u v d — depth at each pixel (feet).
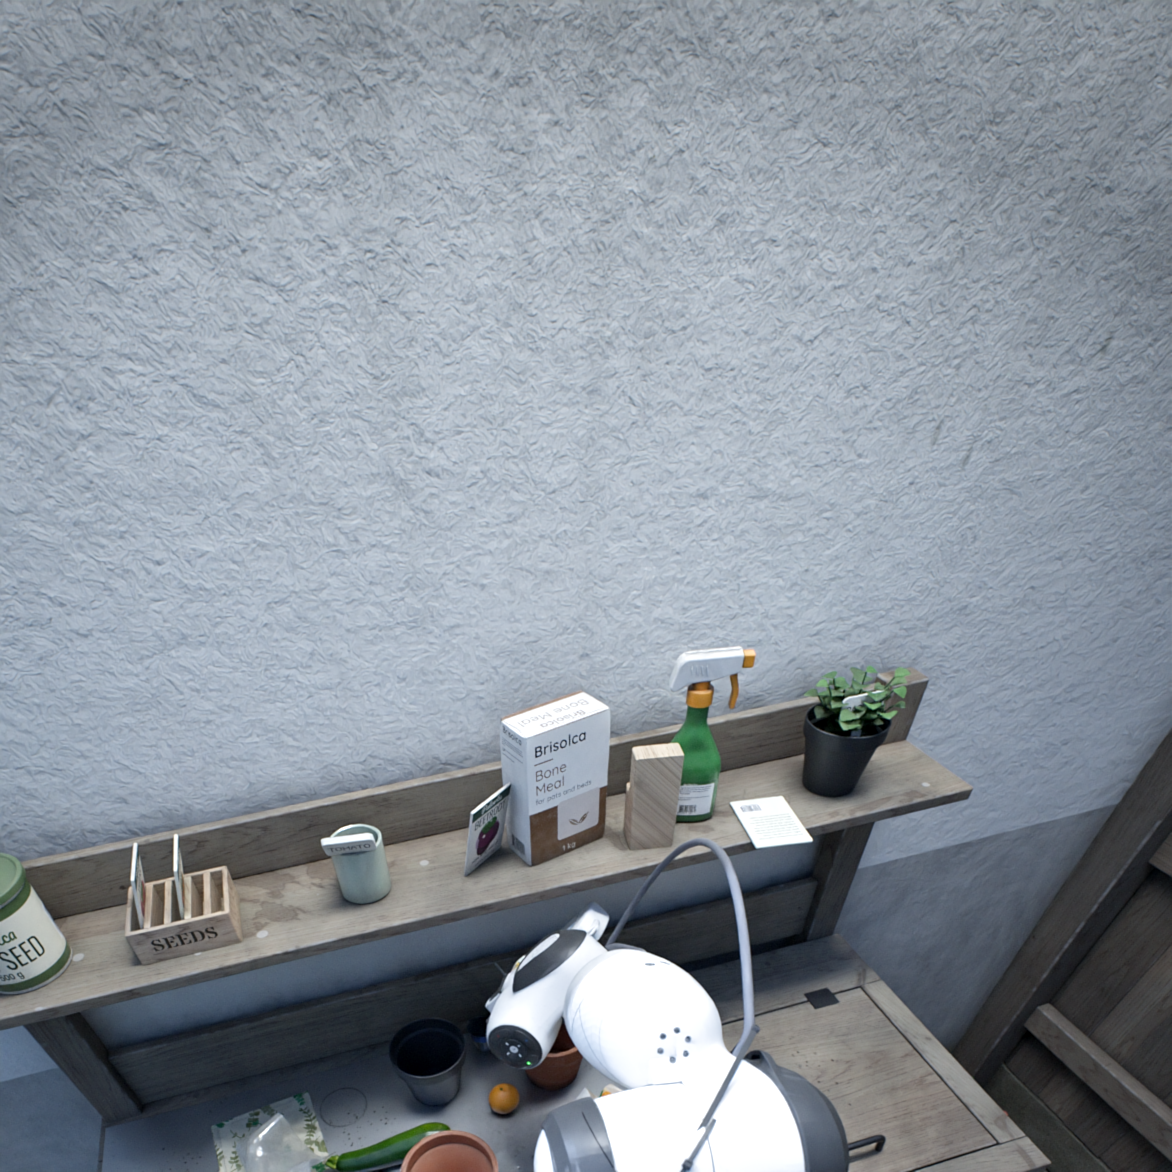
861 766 3.299
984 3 2.166
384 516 2.574
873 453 2.895
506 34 1.949
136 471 2.312
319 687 2.924
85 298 2.047
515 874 3.193
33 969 2.838
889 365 2.703
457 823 3.414
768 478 2.845
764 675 3.457
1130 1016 5.521
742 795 3.490
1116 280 2.744
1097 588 3.651
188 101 1.882
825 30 2.109
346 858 2.937
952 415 2.886
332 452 2.410
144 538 2.433
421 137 2.019
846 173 2.318
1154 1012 5.348
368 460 2.450
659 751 2.951
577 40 1.989
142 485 2.339
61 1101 4.147
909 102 2.257
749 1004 1.761
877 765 3.589
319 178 2.016
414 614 2.829
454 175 2.079
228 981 3.867
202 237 2.029
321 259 2.113
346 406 2.340
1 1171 4.421
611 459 2.648
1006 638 3.703
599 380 2.478
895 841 4.563
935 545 3.240
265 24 1.839
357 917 3.068
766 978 4.503
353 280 2.157
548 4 1.938
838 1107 3.863
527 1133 3.873
